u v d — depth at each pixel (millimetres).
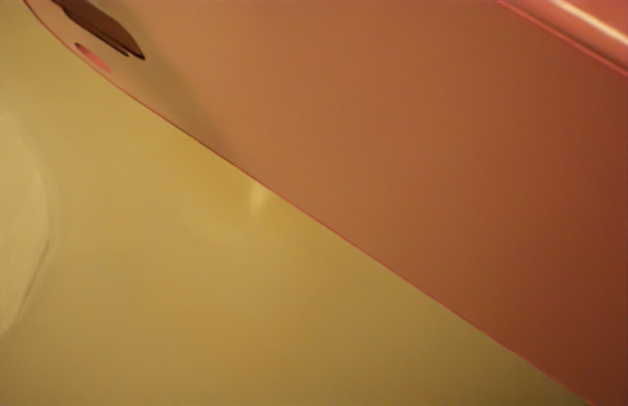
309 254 310
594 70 55
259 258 305
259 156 118
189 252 302
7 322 330
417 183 90
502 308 108
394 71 72
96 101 342
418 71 70
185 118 125
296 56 82
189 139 337
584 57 55
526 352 117
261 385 273
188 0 87
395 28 66
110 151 326
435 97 72
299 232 316
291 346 284
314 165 106
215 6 84
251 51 88
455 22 61
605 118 59
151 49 108
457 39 62
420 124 78
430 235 101
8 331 275
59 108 336
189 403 265
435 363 289
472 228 91
